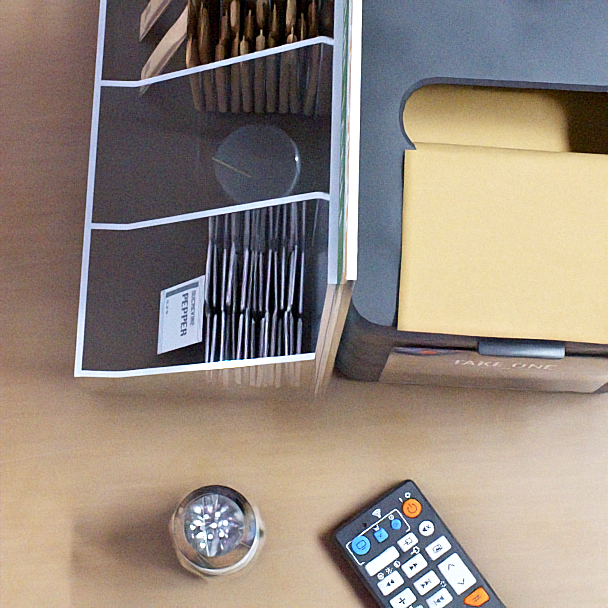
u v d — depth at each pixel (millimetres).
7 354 813
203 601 781
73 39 861
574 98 750
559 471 802
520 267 677
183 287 796
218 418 806
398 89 698
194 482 797
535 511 796
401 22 707
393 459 802
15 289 823
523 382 779
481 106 748
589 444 806
